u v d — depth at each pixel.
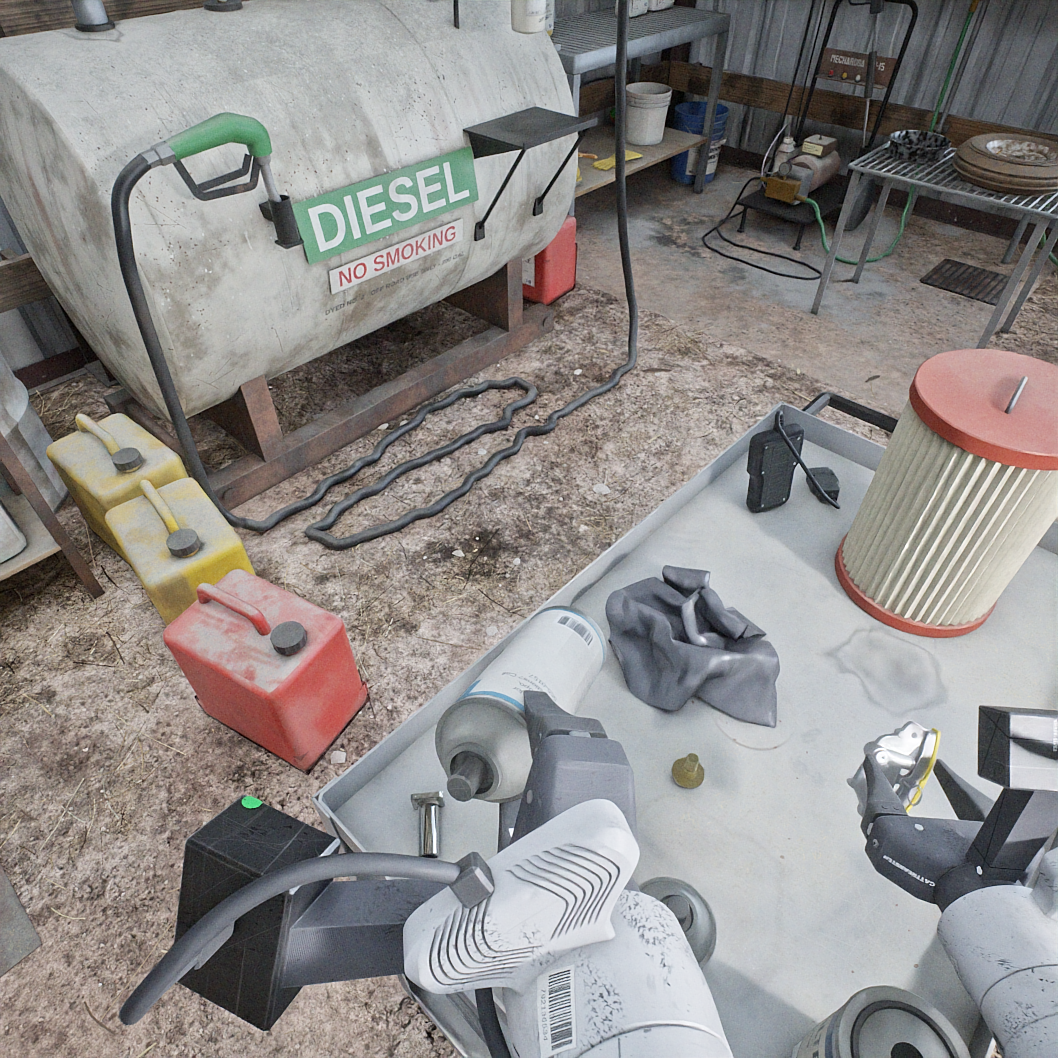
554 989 0.243
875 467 1.111
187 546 1.627
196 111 1.664
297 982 0.261
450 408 2.631
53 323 2.677
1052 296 3.234
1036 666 0.859
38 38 1.632
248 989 0.259
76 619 1.941
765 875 0.690
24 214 1.839
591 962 0.245
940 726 0.803
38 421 2.204
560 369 2.815
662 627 0.822
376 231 1.985
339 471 2.378
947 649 0.877
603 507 2.251
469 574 2.053
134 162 1.431
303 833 0.270
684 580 0.884
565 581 2.034
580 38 3.166
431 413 2.609
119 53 1.642
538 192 2.403
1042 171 2.392
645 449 2.458
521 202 2.369
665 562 0.981
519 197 2.349
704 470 1.050
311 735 1.569
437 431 2.532
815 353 2.891
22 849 1.506
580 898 0.244
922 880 0.513
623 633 0.876
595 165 3.555
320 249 1.885
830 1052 0.484
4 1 2.012
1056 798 0.438
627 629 0.865
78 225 1.649
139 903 1.432
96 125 1.547
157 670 1.824
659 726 0.804
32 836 1.527
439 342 2.962
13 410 2.056
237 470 2.228
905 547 0.830
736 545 1.003
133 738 1.689
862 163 2.705
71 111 1.531
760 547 1.000
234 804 0.276
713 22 3.463
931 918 0.663
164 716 1.730
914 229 3.758
